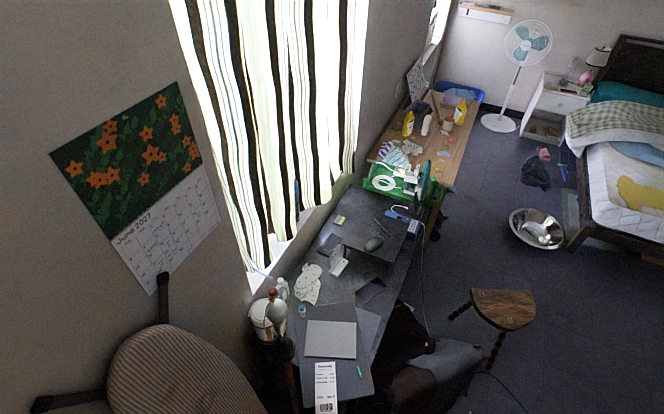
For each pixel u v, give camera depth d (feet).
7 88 1.534
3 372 1.923
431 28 11.353
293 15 3.849
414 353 5.730
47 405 2.189
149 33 2.071
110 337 2.566
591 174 9.611
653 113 9.729
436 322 7.743
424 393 4.353
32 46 1.568
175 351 3.002
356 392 4.297
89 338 2.391
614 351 7.451
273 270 5.057
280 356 3.422
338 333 4.774
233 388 4.094
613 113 9.400
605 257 9.228
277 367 6.842
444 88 14.231
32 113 1.652
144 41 2.058
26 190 1.735
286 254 5.331
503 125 13.374
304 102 4.588
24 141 1.659
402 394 4.272
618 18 10.754
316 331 4.781
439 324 7.713
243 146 3.467
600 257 9.221
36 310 1.982
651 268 9.038
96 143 1.985
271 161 4.253
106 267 2.331
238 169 3.644
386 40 6.523
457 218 9.995
